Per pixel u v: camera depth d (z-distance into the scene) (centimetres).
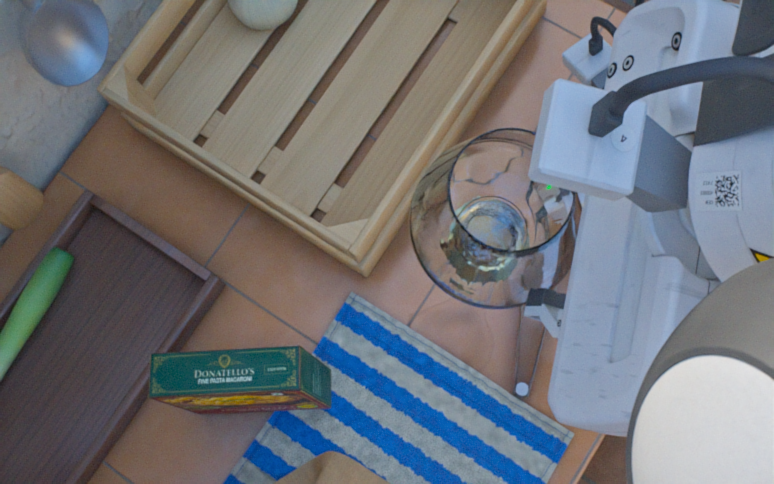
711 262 34.1
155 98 97.1
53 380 90.8
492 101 95.1
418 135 93.6
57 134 95.6
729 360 20.9
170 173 96.0
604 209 42.5
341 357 89.2
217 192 95.1
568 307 42.9
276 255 92.8
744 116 31.7
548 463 85.1
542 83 95.2
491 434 86.2
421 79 95.1
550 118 33.5
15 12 80.6
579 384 40.7
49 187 96.8
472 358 88.5
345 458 85.6
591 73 78.4
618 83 44.2
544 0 94.0
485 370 88.2
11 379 91.2
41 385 90.8
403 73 95.4
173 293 92.1
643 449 22.9
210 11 97.4
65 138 97.2
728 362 20.9
